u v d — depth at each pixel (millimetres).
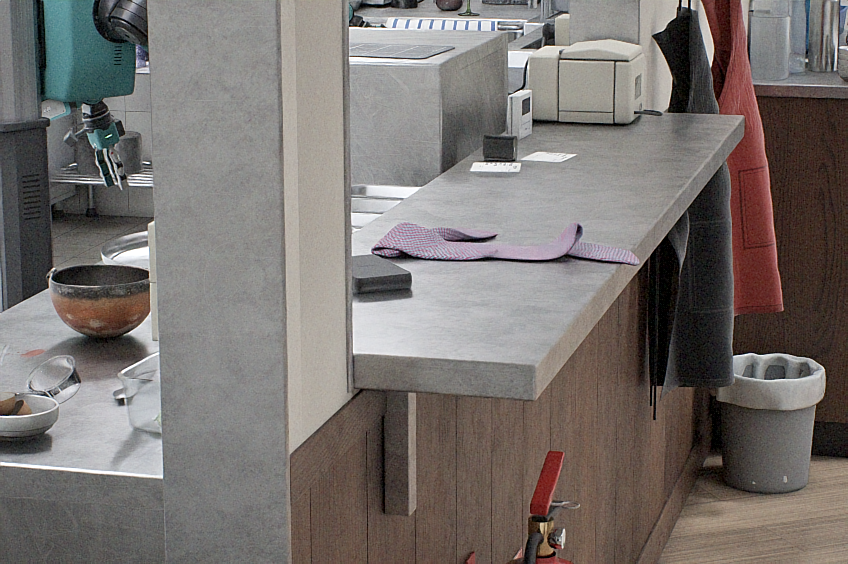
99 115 4794
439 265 2686
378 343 2313
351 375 2270
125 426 2538
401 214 3006
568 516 3539
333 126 2175
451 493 2751
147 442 2476
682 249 4067
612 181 3247
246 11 1984
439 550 2707
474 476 2870
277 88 1993
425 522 2631
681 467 4825
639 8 3903
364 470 2359
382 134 3566
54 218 8129
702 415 5130
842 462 5166
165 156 2037
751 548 4589
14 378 2746
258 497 2090
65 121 8047
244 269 2041
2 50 4347
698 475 5074
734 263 4742
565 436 3475
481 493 2916
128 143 7767
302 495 2149
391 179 3579
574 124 3792
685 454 4878
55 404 2513
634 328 4085
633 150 3521
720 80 4699
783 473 4927
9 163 4381
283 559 2098
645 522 4353
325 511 2228
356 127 3575
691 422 4947
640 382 4191
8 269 4432
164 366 2086
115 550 2394
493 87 3888
